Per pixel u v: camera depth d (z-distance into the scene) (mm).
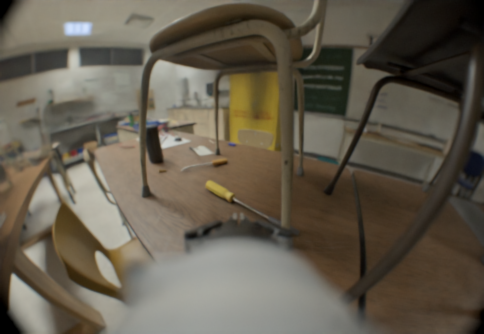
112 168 551
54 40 1087
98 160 629
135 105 3401
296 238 285
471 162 845
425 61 134
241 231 93
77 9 810
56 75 1470
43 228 673
